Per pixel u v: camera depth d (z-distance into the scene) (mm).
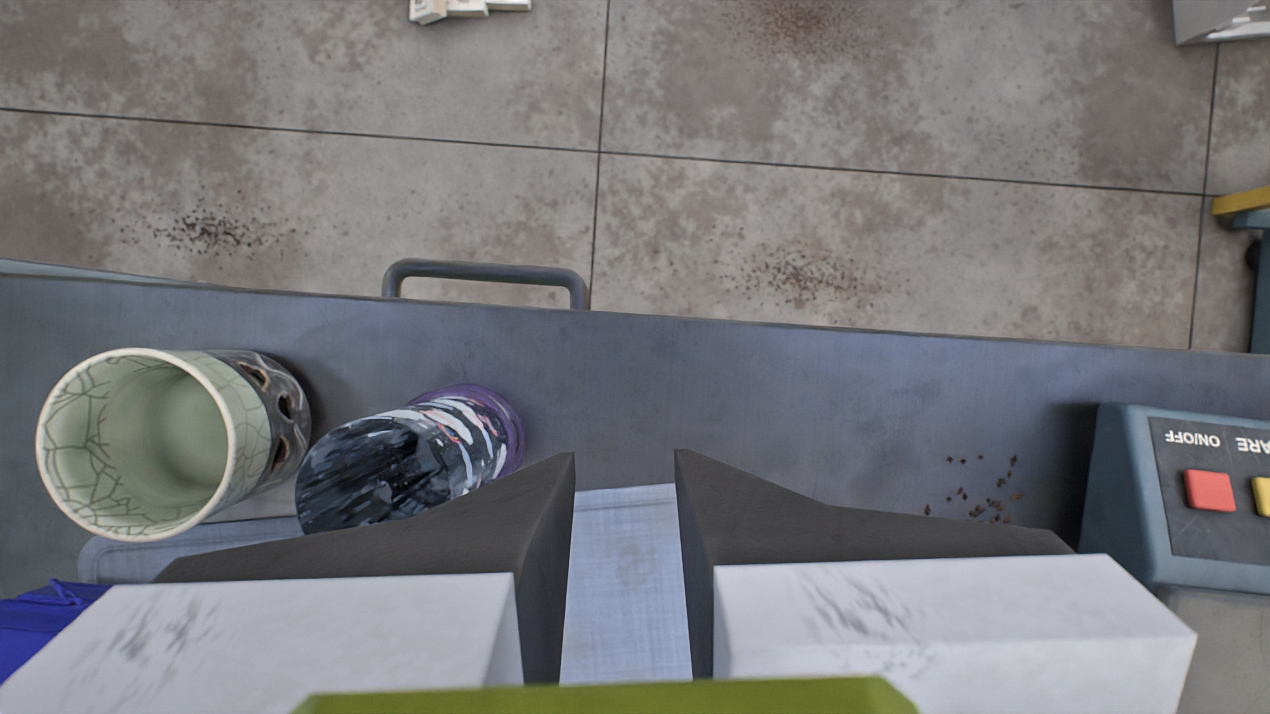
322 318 358
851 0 1169
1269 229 1161
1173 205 1195
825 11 1169
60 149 1148
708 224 1178
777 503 87
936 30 1175
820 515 81
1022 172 1187
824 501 368
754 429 365
